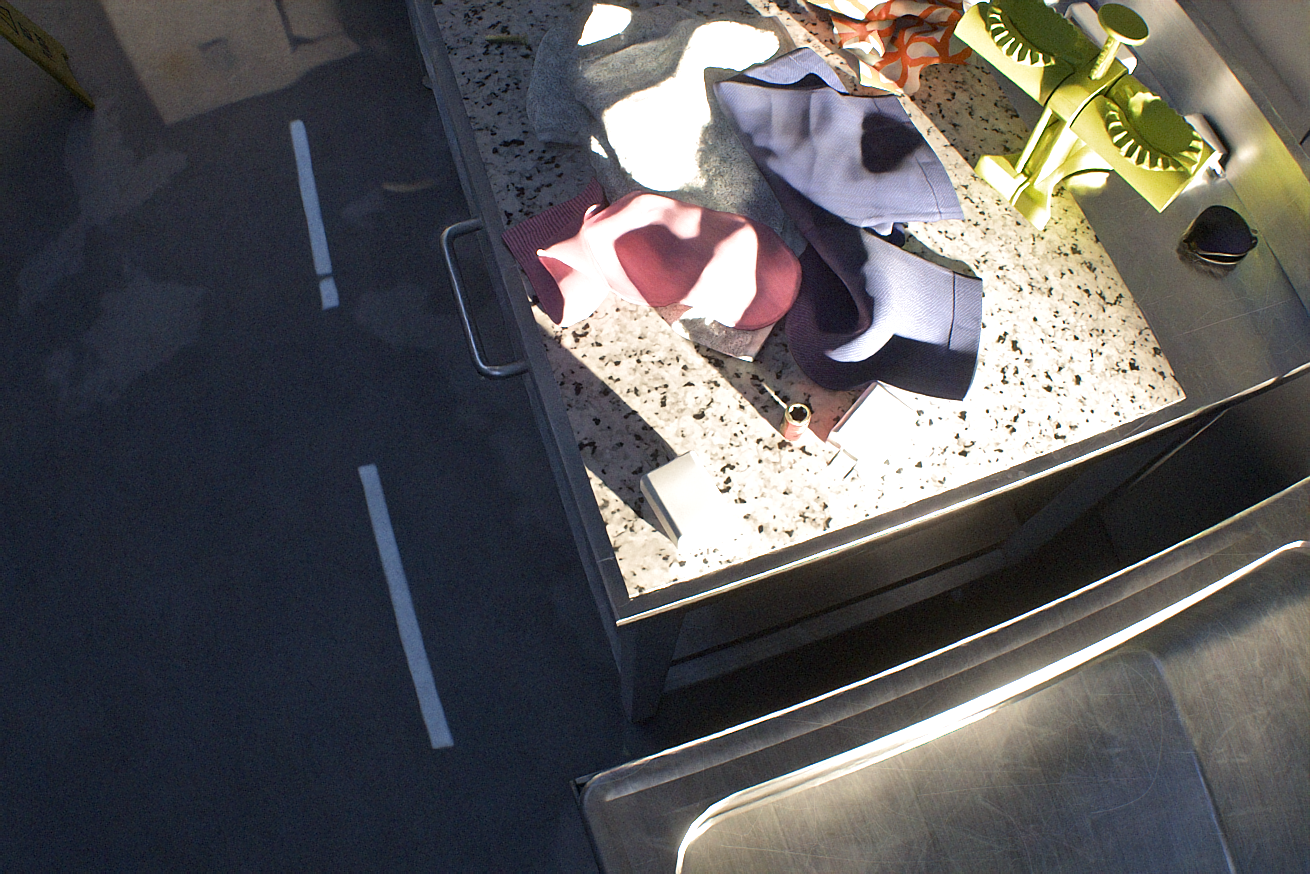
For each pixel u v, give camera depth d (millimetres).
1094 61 594
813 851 770
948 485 595
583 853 1333
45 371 1636
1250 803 713
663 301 630
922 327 628
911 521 589
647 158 648
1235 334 643
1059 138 610
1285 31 634
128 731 1387
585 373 625
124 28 1994
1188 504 986
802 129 665
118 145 1845
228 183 1793
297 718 1405
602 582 579
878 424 584
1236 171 686
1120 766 789
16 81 1946
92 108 1893
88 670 1423
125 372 1634
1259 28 663
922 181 670
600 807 523
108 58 1955
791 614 1230
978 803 782
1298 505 589
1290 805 656
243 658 1439
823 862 766
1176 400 618
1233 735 730
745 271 631
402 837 1338
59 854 1300
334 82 1891
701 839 776
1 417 1600
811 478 597
